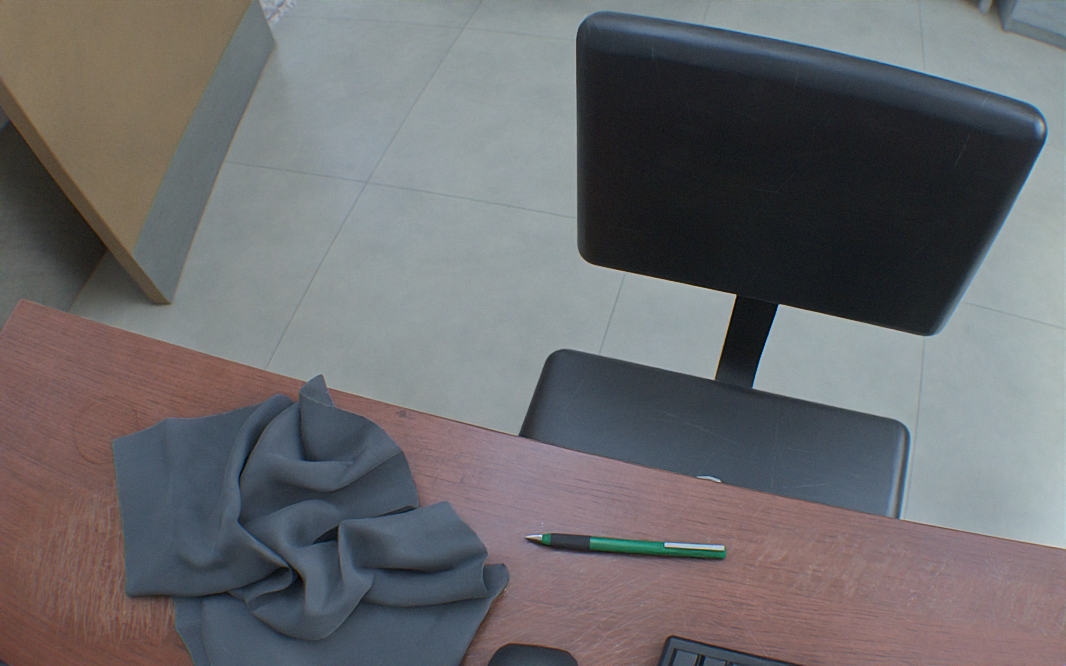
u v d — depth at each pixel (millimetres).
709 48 585
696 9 2002
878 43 1916
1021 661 473
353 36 2021
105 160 1297
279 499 567
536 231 1629
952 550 524
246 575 514
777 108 605
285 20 2097
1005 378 1396
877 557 528
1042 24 1853
